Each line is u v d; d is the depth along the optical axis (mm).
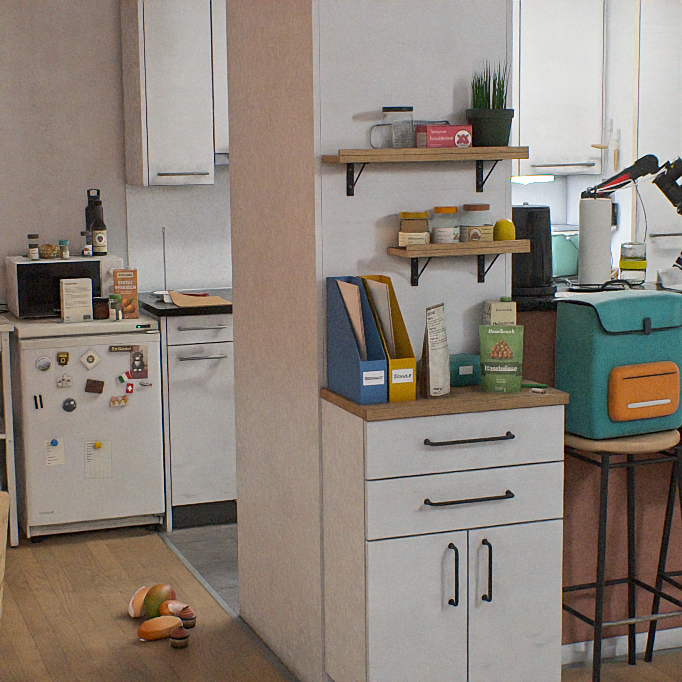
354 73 3829
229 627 4687
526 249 3919
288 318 4113
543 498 3820
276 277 4194
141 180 5825
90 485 5620
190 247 6244
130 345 5594
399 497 3673
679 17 6269
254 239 4376
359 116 3850
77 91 5996
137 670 4326
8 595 5033
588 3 6370
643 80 6250
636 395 3853
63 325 5565
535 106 6349
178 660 4403
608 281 3935
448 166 3959
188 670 4321
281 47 4020
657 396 3888
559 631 3893
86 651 4487
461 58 3929
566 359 3911
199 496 5807
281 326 4179
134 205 6135
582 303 3992
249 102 4336
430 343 3710
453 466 3715
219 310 5710
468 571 3774
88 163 6051
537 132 6369
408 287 3966
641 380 3854
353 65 3825
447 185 3966
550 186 6806
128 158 6030
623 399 3832
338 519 3850
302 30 3846
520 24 6273
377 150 3732
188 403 5739
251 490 4577
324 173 3838
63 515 5600
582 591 4323
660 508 4380
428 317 3707
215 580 5172
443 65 3914
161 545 5612
